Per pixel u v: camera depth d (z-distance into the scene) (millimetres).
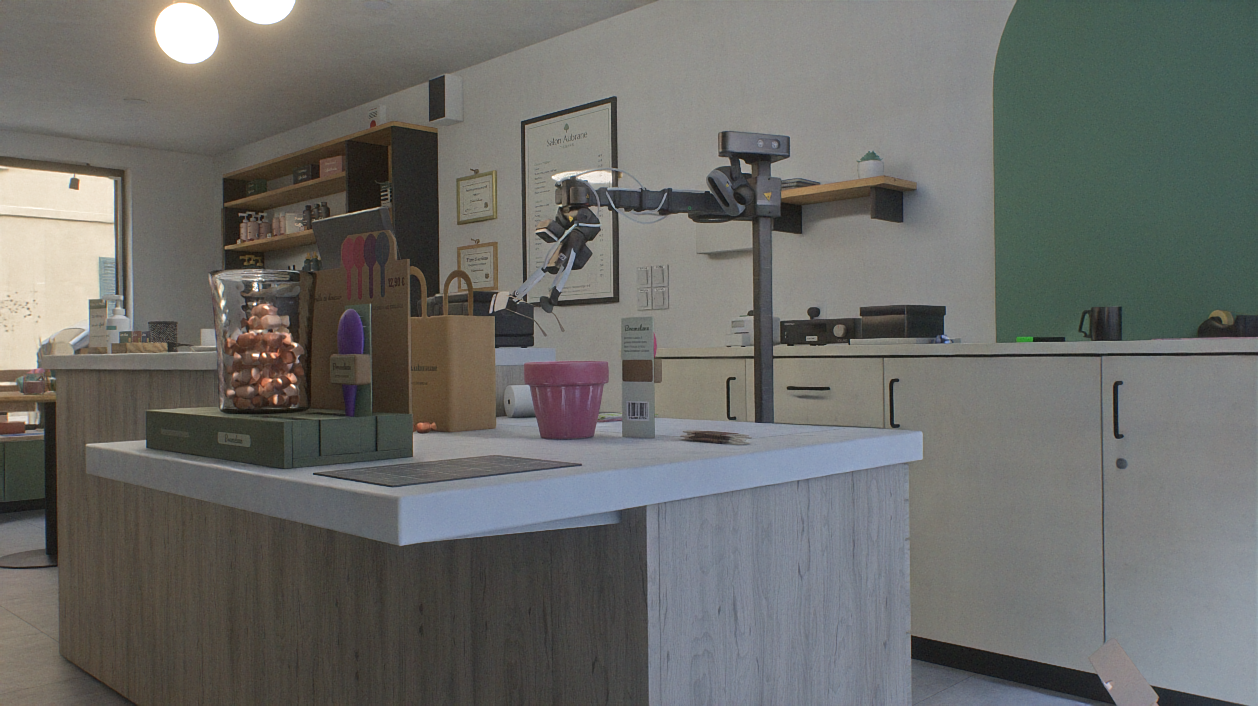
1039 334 2975
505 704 1494
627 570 1311
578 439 1662
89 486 2808
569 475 1176
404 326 1411
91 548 2801
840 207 3478
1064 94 2917
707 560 1367
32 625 3388
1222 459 2281
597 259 4327
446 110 4942
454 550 1582
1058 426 2540
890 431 1744
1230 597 2272
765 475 1434
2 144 6204
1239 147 2604
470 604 1554
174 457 1445
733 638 1404
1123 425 2430
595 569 1354
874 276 3386
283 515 1189
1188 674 2334
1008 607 2635
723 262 3848
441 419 1866
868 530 1650
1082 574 2501
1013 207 3027
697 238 3845
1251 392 2239
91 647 2808
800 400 3093
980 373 2684
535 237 4618
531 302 4630
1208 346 2288
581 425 1668
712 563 1374
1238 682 2262
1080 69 2885
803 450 1499
